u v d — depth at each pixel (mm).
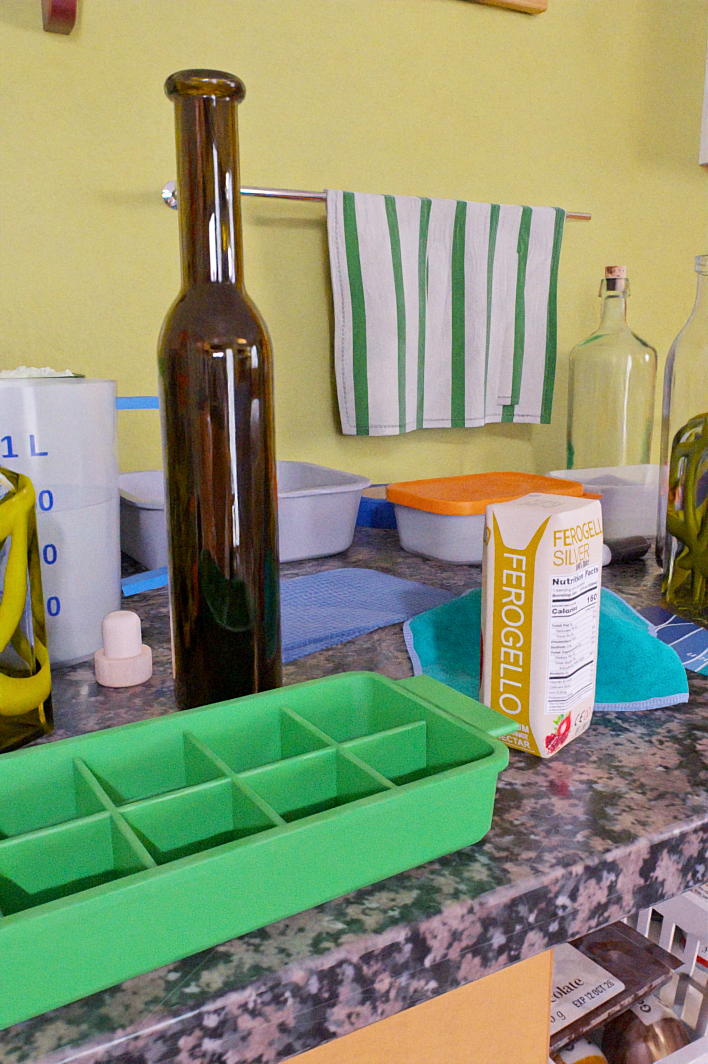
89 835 272
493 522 364
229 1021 240
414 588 612
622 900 310
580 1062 559
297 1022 251
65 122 743
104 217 771
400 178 900
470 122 927
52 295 762
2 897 261
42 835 264
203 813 293
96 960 233
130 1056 227
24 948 221
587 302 1045
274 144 831
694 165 1086
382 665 478
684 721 406
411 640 481
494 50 925
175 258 807
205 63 788
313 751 315
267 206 839
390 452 953
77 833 270
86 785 297
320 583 606
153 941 241
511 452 1032
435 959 272
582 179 1009
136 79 763
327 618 548
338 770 318
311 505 688
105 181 766
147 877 233
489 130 939
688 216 1097
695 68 1059
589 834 314
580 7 966
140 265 793
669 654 434
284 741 354
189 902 245
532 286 934
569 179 1001
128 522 682
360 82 861
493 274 910
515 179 966
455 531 807
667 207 1078
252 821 285
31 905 266
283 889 262
